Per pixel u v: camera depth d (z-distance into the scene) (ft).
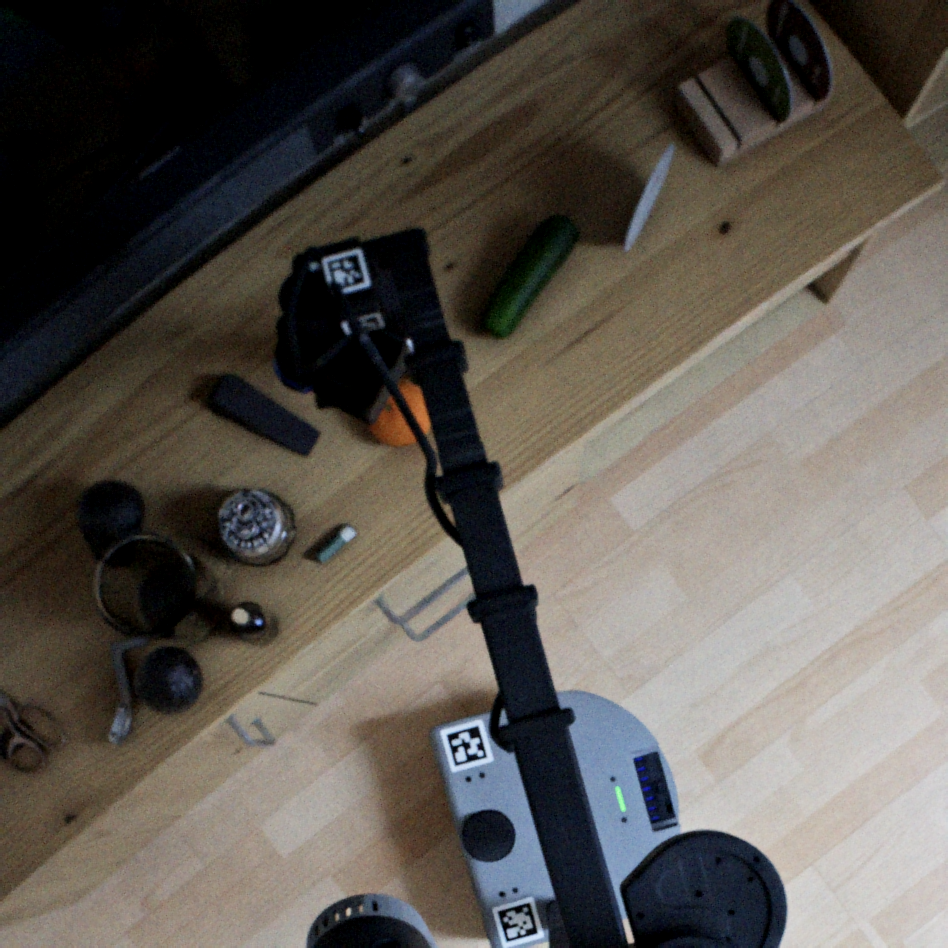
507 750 2.946
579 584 5.909
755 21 3.999
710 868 3.054
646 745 5.535
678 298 4.124
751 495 5.917
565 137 4.011
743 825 6.140
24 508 4.033
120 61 2.575
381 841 6.001
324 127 3.355
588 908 3.029
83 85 2.564
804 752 6.115
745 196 4.091
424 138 3.971
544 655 2.945
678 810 5.736
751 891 3.070
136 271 3.369
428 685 5.916
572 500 5.408
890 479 5.961
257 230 3.969
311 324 2.837
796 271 4.143
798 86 3.919
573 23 3.951
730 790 6.110
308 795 5.940
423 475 4.139
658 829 5.746
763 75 3.807
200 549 4.109
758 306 4.151
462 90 3.957
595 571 5.907
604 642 5.958
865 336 5.851
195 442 4.056
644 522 5.893
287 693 4.838
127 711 4.095
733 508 5.919
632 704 6.011
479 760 5.470
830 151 4.090
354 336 2.937
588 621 5.938
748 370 5.830
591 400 4.151
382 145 3.963
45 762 4.140
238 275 3.986
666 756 6.060
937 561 6.037
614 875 5.591
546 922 5.595
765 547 5.958
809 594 6.008
